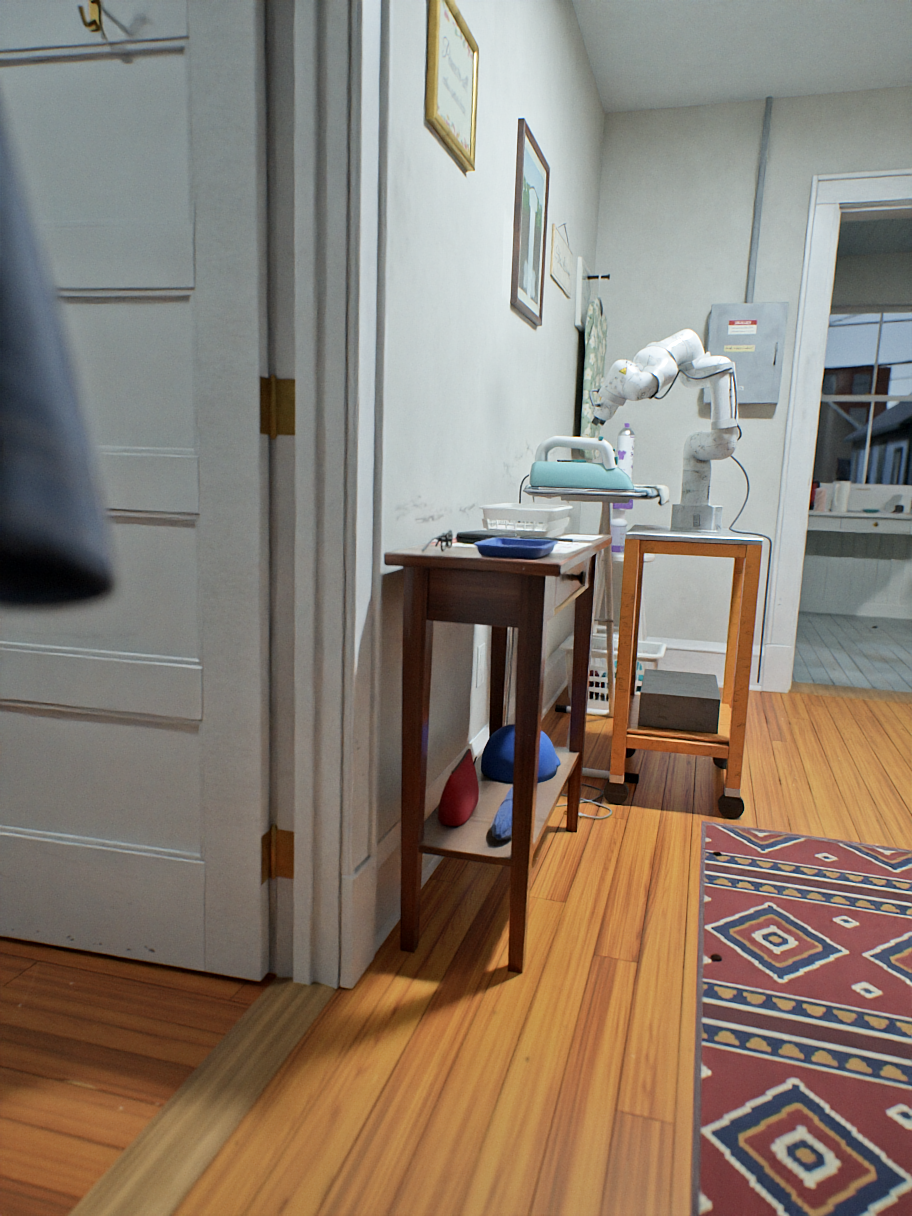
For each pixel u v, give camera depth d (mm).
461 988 1602
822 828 2405
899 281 5975
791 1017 1546
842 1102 1343
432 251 1774
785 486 3789
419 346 1743
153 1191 1139
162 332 1447
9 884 1686
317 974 1595
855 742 3211
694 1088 1358
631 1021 1525
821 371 3745
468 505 2187
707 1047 1456
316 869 1563
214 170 1372
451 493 2036
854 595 6341
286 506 1472
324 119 1356
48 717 1619
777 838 2312
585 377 3552
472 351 2112
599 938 1791
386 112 1422
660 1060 1428
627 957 1725
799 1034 1500
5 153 391
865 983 1661
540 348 2889
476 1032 1480
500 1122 1280
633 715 2648
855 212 3645
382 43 1406
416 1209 1129
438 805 1881
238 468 1439
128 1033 1452
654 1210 1141
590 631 2215
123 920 1634
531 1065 1404
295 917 1576
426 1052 1426
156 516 1493
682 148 3731
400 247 1602
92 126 1421
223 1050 1411
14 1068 1365
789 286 3696
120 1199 1126
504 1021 1512
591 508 4061
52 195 1457
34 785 1651
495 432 2394
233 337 1406
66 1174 1169
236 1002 1541
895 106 3501
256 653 1483
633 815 2445
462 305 2003
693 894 1995
